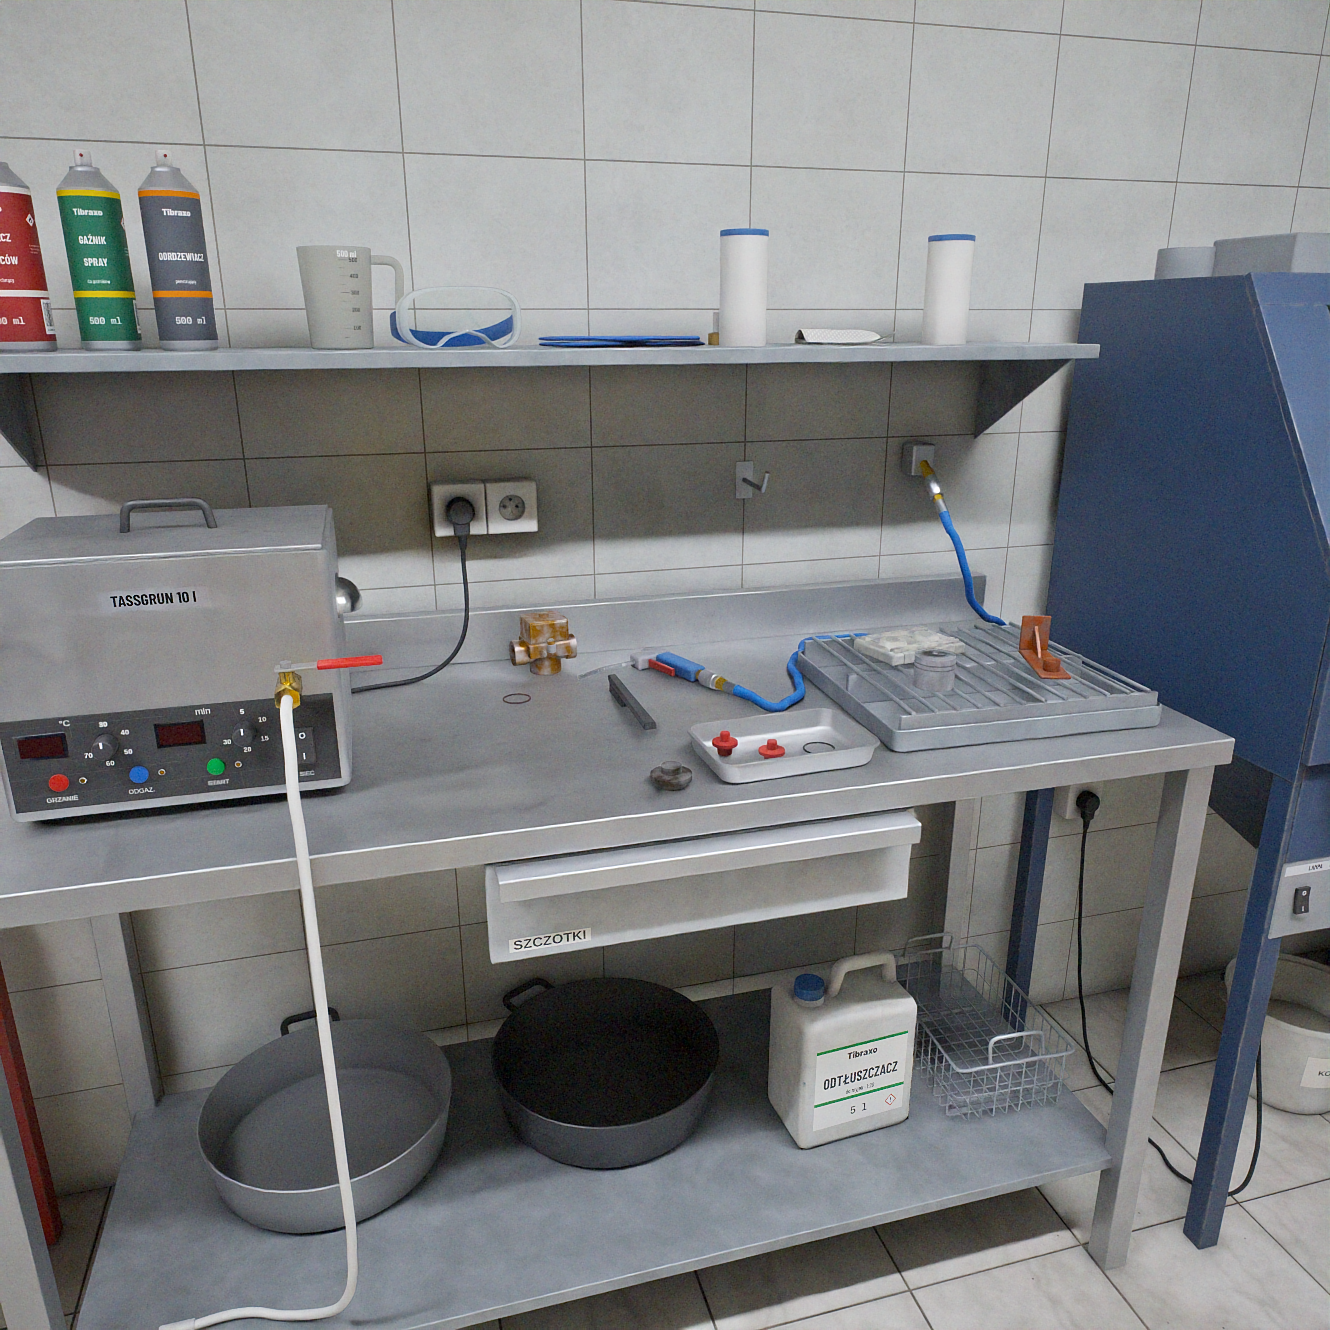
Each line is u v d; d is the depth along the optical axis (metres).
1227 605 1.457
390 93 1.381
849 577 1.783
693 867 1.120
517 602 1.638
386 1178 1.422
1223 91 1.699
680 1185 1.499
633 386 1.585
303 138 1.370
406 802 1.146
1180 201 1.738
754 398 1.642
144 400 1.412
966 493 1.795
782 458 1.685
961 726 1.278
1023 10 1.573
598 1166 1.515
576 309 1.528
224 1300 1.324
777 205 1.561
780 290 1.601
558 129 1.449
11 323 1.193
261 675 1.091
